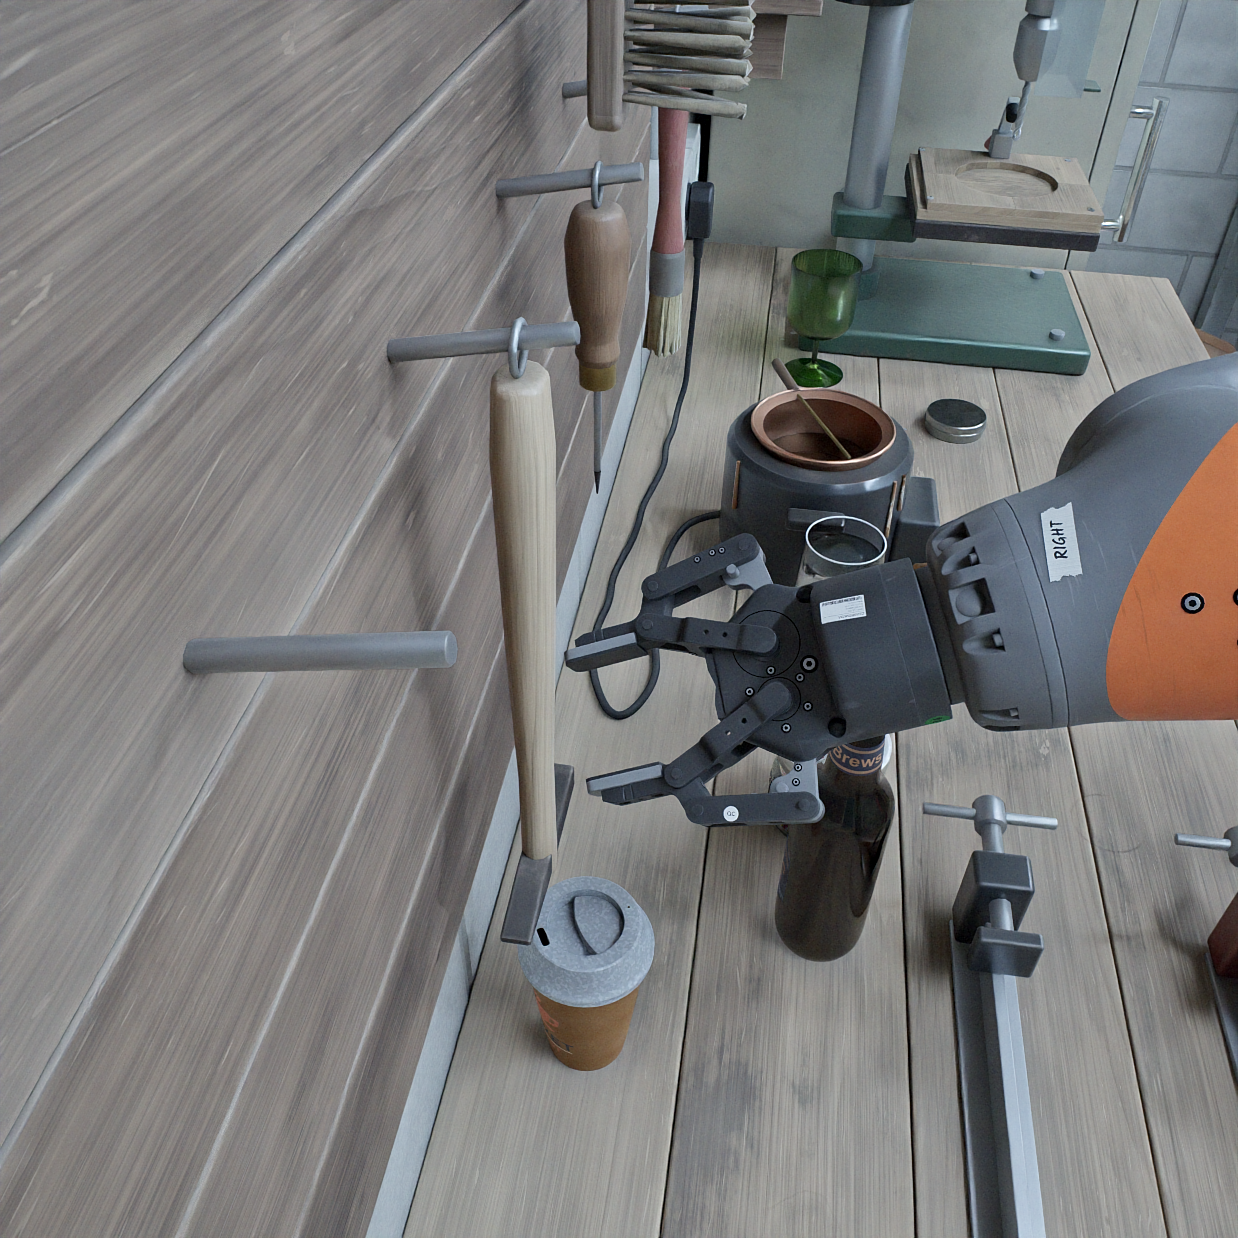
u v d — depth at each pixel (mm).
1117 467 453
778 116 1543
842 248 1395
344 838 379
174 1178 274
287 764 320
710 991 721
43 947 209
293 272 287
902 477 965
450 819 523
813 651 504
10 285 180
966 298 1430
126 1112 247
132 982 244
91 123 196
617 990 603
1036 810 837
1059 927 759
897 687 472
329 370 318
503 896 774
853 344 1366
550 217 597
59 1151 221
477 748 564
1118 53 1425
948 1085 673
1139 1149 643
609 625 992
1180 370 501
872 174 1326
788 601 514
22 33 175
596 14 459
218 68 237
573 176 469
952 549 468
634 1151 641
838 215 1352
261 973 317
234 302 262
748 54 484
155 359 226
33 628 196
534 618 414
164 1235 272
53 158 187
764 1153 642
